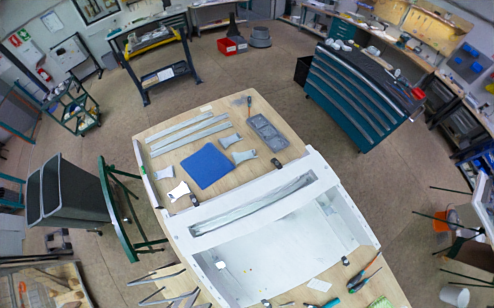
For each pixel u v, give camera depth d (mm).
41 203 609
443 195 1352
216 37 3083
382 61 1208
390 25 1777
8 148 1871
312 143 1796
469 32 737
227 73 2374
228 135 852
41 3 864
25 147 1863
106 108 2163
